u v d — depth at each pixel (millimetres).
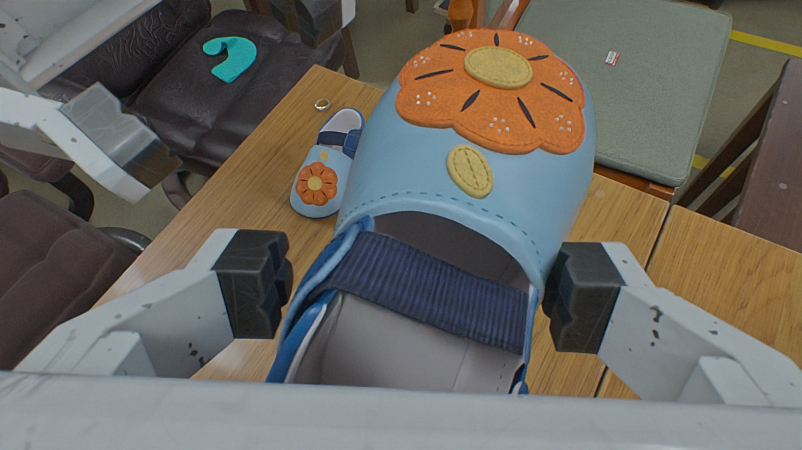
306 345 71
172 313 75
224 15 1280
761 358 62
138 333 70
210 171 1038
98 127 87
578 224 452
